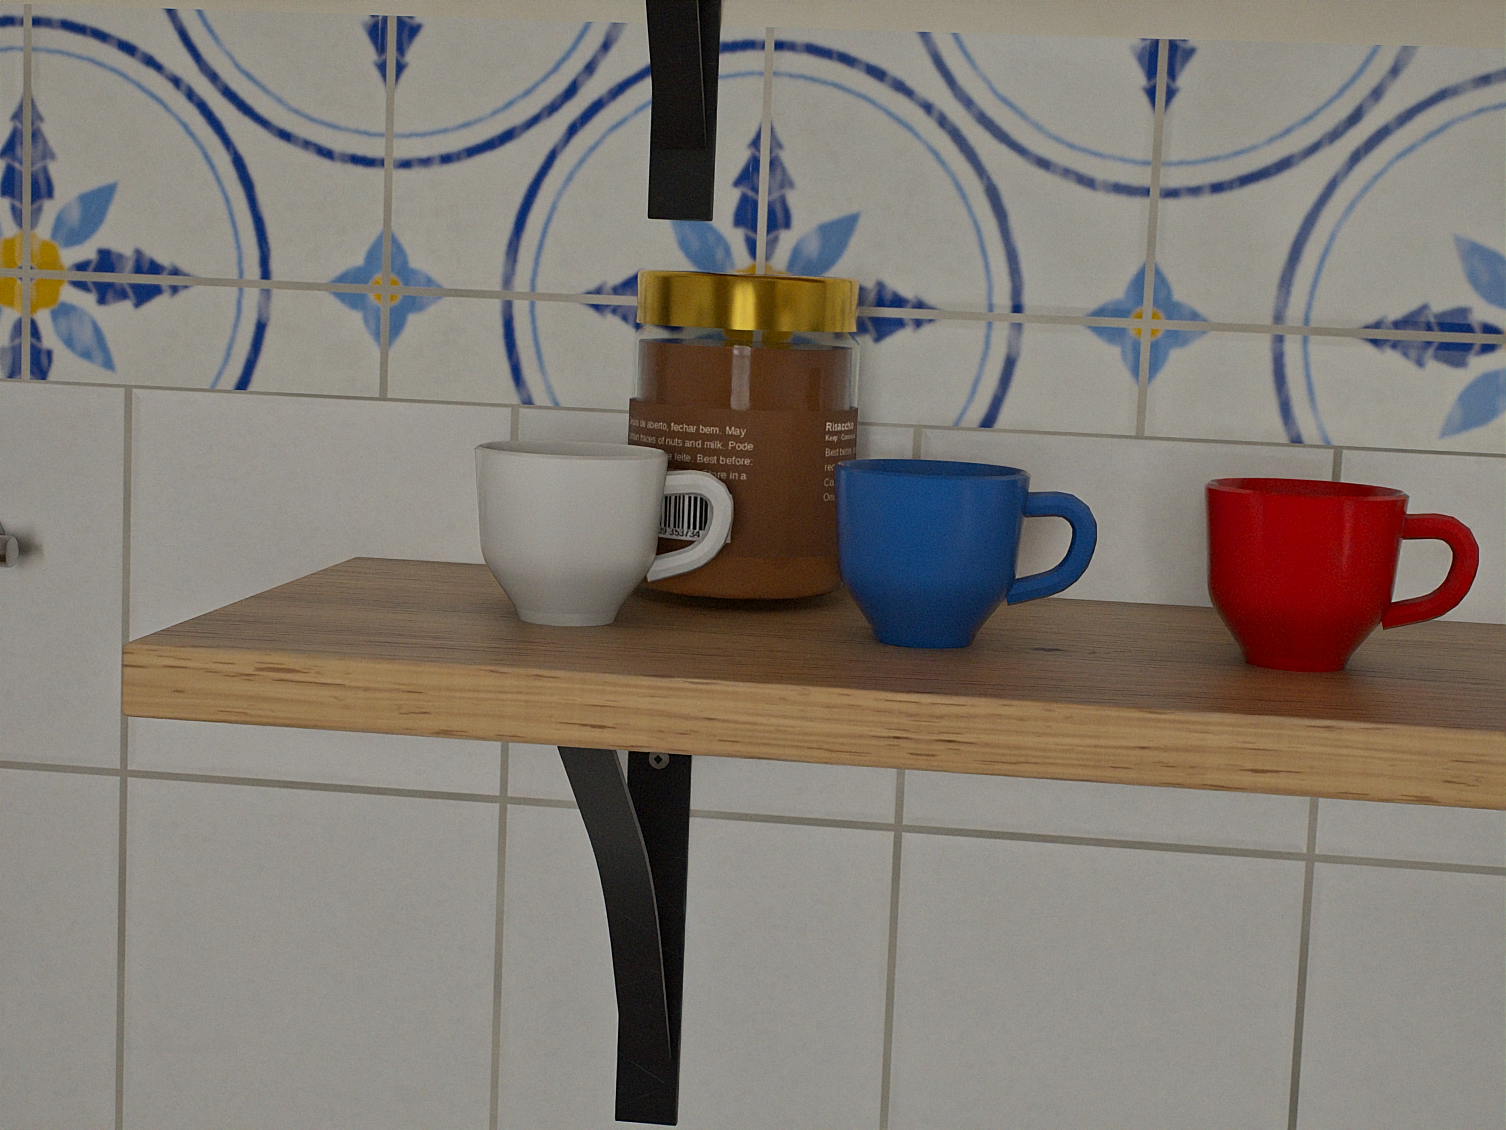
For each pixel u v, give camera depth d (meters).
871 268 0.933
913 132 0.925
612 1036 0.982
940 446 0.939
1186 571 0.932
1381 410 0.914
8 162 0.973
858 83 0.926
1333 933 0.939
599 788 0.846
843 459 0.872
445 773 0.979
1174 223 0.916
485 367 0.957
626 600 0.827
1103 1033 0.955
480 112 0.946
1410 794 0.699
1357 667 0.797
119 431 0.981
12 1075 1.018
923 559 0.782
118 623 0.990
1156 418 0.925
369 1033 0.995
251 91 0.957
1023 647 0.810
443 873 0.983
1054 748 0.712
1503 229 0.901
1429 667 0.804
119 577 0.988
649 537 0.815
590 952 0.979
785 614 0.861
